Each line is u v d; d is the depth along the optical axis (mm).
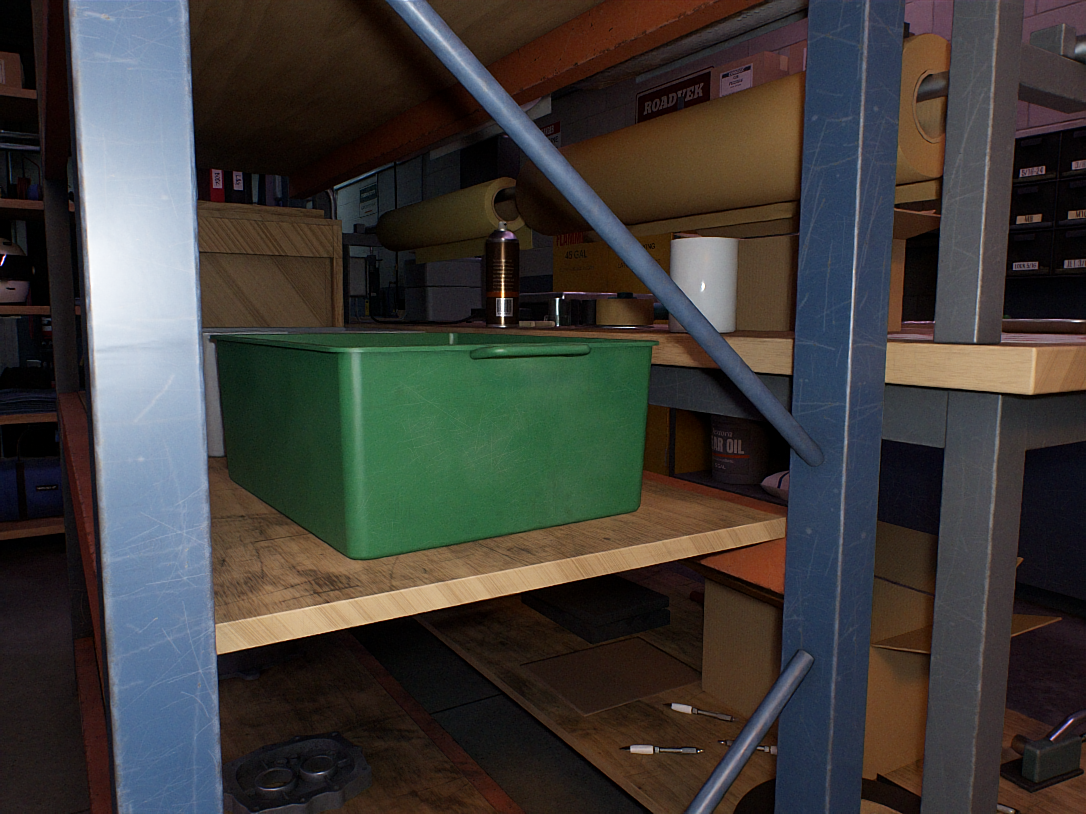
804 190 686
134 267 372
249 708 1585
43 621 2387
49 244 1813
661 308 1641
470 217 1647
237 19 970
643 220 1247
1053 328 1170
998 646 734
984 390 656
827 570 688
